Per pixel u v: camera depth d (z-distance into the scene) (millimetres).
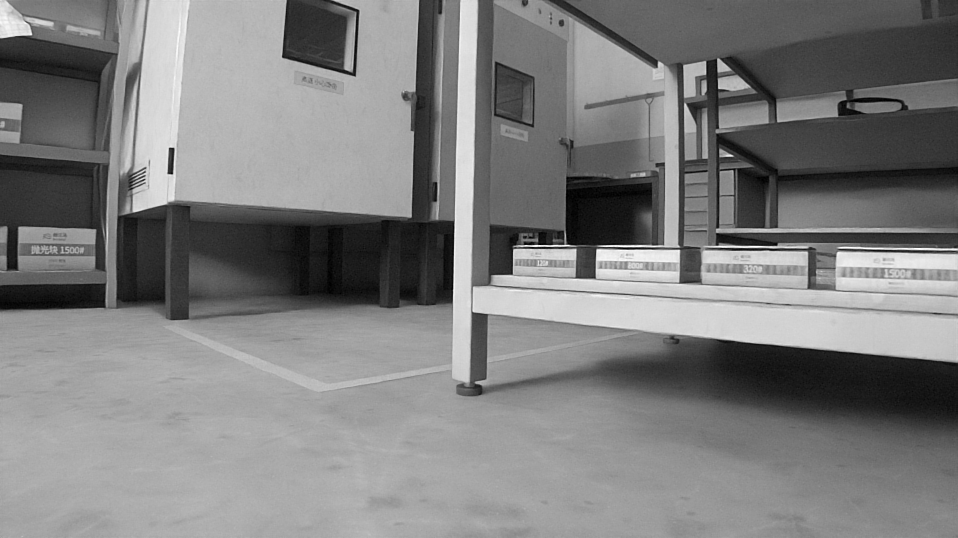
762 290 568
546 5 2788
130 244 2126
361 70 1958
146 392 754
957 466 490
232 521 397
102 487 429
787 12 807
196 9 1503
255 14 1644
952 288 457
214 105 1569
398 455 567
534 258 810
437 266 3607
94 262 1845
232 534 377
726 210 3163
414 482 498
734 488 480
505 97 3167
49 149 1646
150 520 383
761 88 1682
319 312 1969
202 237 2487
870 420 671
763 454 566
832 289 561
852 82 1570
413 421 691
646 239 4258
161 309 1880
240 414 682
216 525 388
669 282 663
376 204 2033
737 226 3146
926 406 724
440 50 2261
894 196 3043
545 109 2776
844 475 493
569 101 4668
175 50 1550
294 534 386
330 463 535
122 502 406
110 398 707
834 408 739
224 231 2567
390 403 774
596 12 869
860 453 551
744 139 1397
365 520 417
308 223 2539
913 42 1219
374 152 2017
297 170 1789
